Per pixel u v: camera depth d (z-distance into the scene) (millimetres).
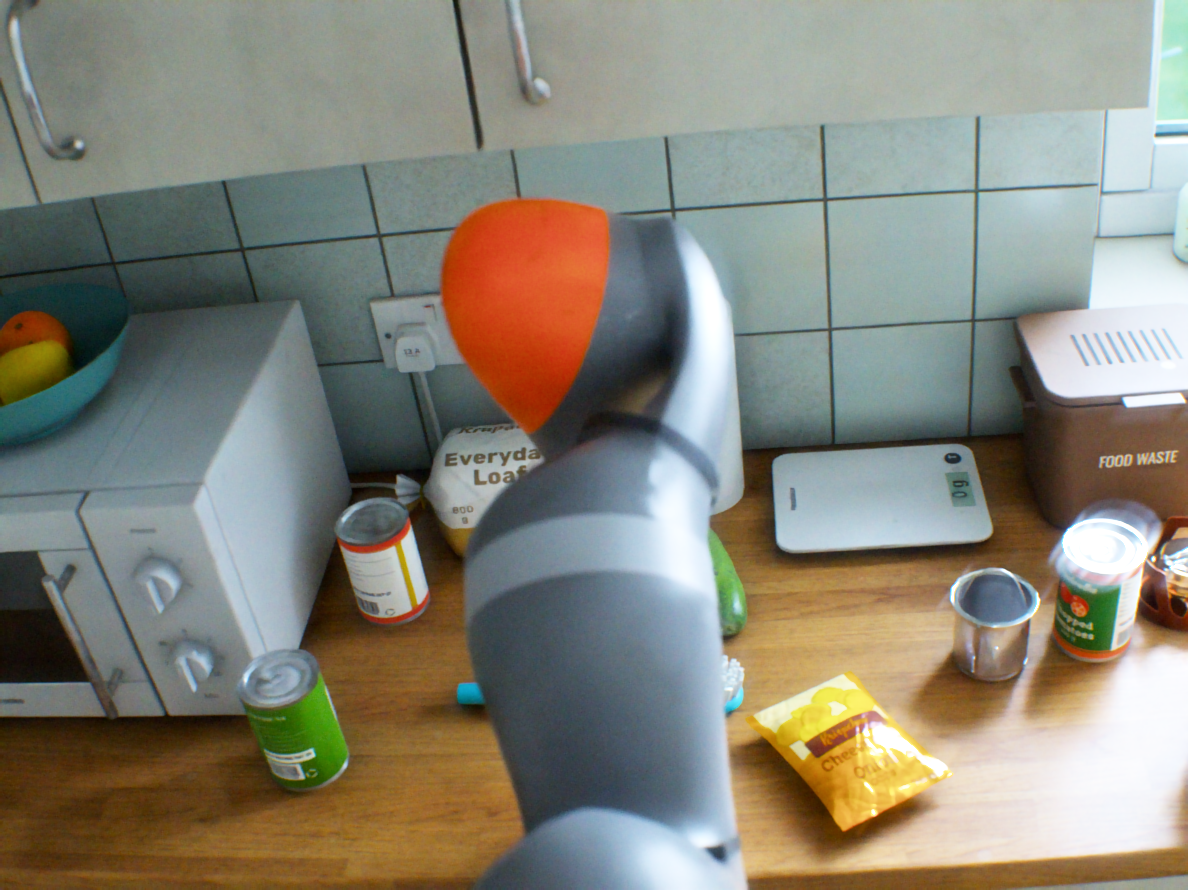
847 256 1370
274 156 1005
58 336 1244
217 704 1233
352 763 1196
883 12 912
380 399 1510
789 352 1442
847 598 1301
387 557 1298
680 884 556
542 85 957
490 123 981
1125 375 1247
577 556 673
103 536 1118
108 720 1274
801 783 1118
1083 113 1258
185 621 1171
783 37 928
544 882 545
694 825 669
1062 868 1022
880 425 1490
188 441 1168
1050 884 1035
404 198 1360
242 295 1439
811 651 1247
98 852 1134
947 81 938
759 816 1094
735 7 917
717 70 946
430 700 1252
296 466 1339
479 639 692
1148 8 893
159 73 968
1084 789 1069
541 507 693
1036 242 1344
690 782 675
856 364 1445
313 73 964
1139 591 1253
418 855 1100
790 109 960
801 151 1305
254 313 1358
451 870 1084
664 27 930
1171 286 1428
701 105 963
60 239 1408
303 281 1425
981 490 1385
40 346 1169
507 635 672
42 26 948
